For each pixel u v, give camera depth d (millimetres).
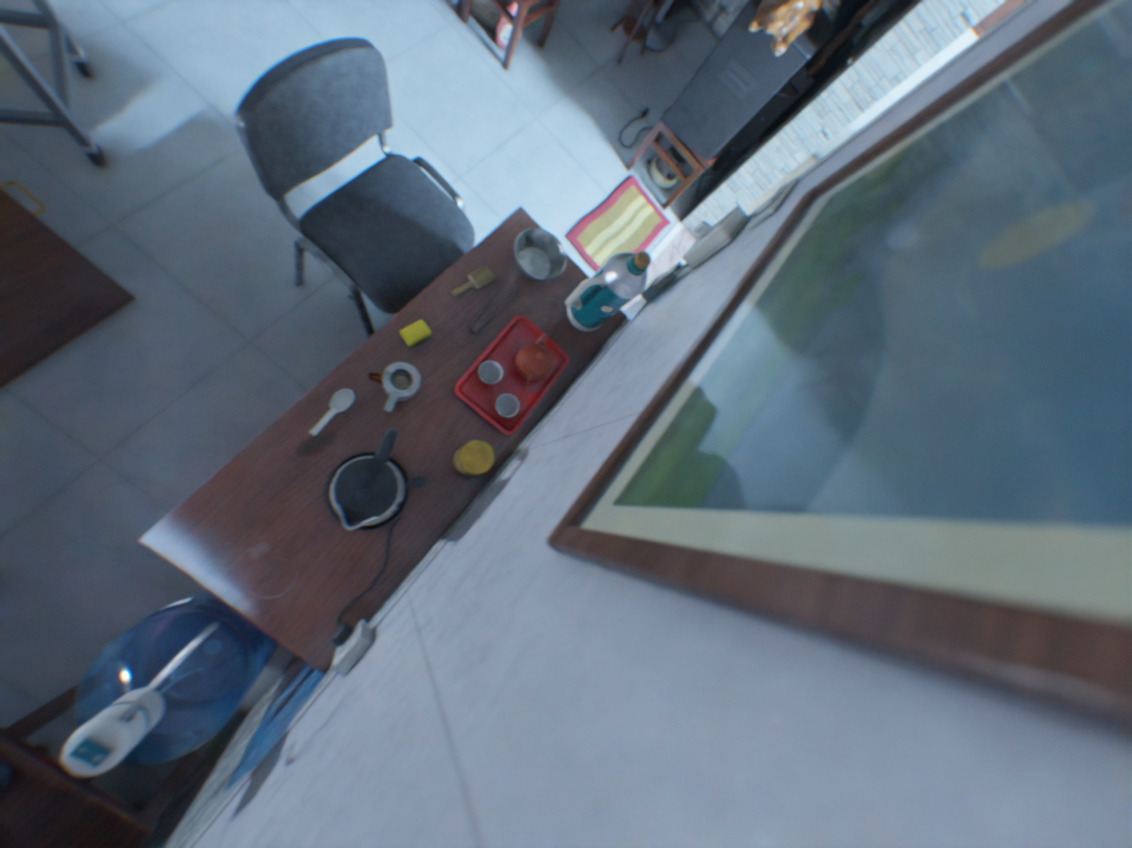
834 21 2219
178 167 1729
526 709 314
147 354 1601
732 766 179
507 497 860
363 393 1089
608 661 283
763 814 159
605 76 2583
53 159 1592
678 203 2631
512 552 592
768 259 618
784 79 1780
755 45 1727
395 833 327
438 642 559
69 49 1568
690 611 260
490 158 2228
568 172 2384
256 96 1108
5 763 900
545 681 321
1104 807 106
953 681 140
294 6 1993
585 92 2512
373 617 1020
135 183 1670
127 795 1404
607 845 195
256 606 946
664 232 2558
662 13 2642
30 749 931
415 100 2131
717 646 227
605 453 593
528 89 2376
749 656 209
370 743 490
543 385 1256
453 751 348
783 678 189
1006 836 114
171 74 1772
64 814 922
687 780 189
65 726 1379
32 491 1436
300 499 1006
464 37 2284
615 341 1239
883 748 146
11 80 1585
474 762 316
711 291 796
